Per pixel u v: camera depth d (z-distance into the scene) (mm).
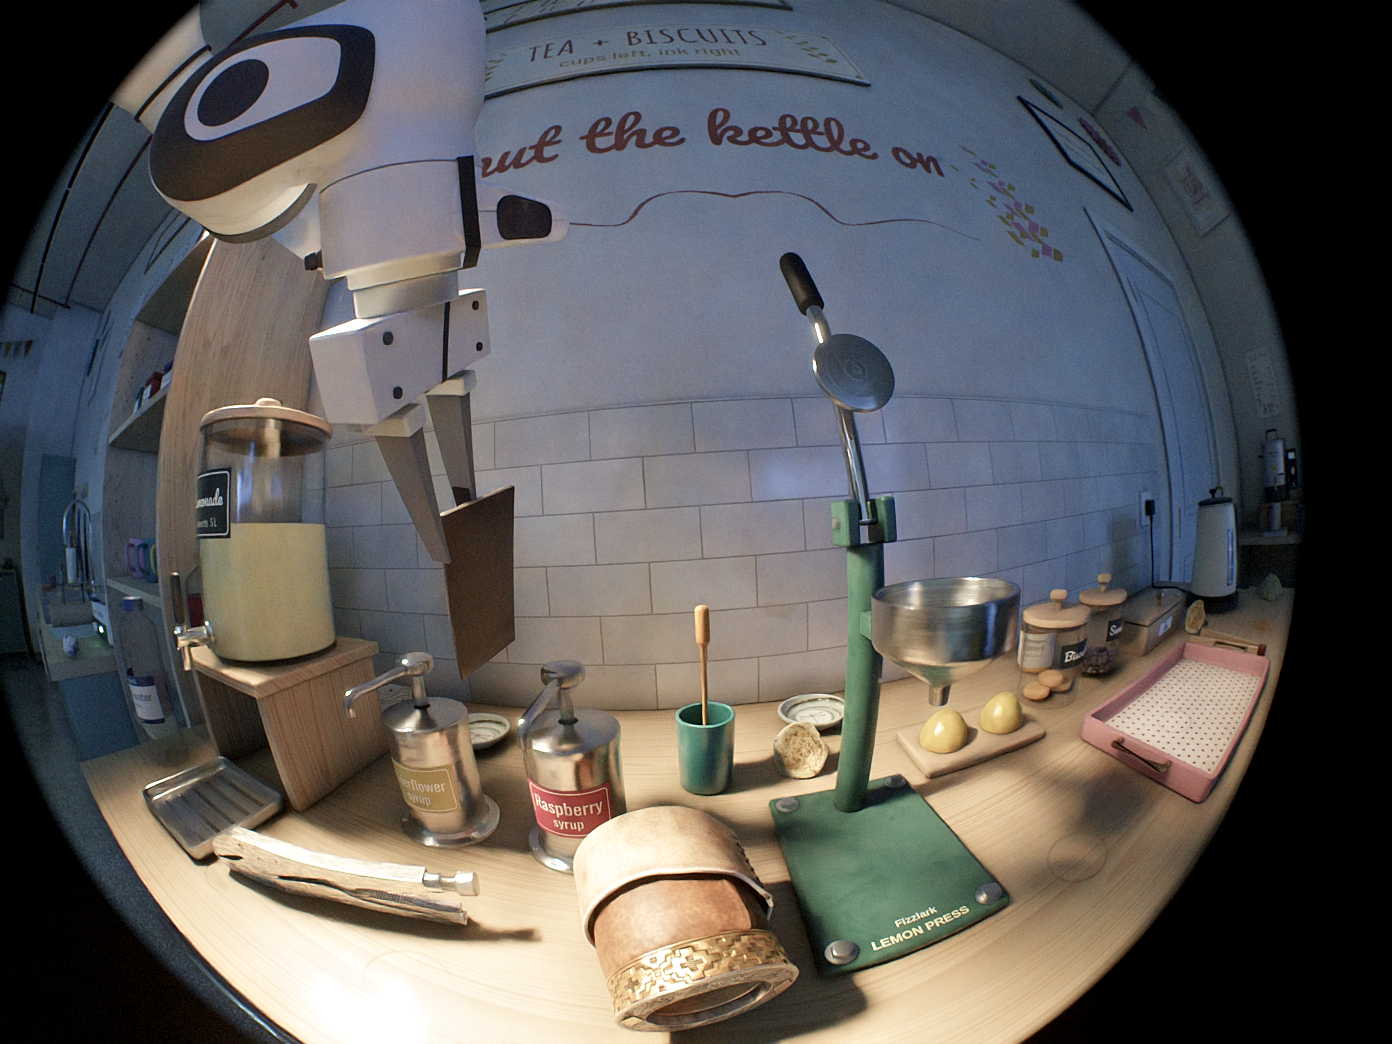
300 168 97
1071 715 258
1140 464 486
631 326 616
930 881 148
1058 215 542
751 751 422
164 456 327
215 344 409
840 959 110
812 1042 54
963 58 589
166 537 329
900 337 577
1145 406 493
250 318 480
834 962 109
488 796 338
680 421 593
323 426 377
